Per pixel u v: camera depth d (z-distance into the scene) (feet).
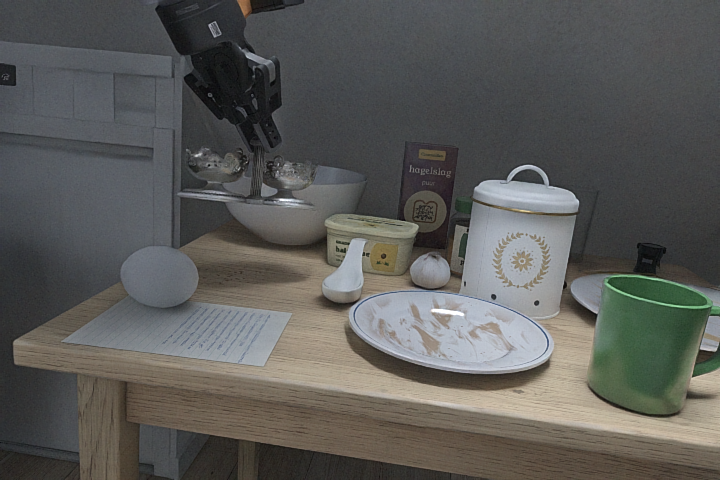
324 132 4.401
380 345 1.608
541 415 1.437
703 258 5.305
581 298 2.192
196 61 1.897
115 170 4.246
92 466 1.773
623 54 3.266
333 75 3.797
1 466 4.647
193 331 1.732
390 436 1.662
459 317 2.016
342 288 2.191
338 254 2.512
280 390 1.499
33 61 3.985
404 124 4.160
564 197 2.045
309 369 1.564
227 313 1.896
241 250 2.671
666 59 3.252
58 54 3.951
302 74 3.835
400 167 4.685
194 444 4.918
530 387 1.580
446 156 2.940
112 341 1.616
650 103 3.588
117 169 4.242
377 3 3.202
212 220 4.823
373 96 3.929
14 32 3.892
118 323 1.739
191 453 4.870
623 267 3.030
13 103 4.124
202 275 2.264
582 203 4.763
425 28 3.313
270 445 5.260
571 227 2.095
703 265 5.430
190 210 4.333
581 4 3.006
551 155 4.230
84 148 4.140
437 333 1.857
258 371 1.526
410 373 1.597
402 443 1.662
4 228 4.472
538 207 2.003
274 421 1.699
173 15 1.679
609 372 1.517
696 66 3.265
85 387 1.709
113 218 4.336
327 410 1.497
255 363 1.565
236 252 2.631
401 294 2.082
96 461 1.766
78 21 3.699
